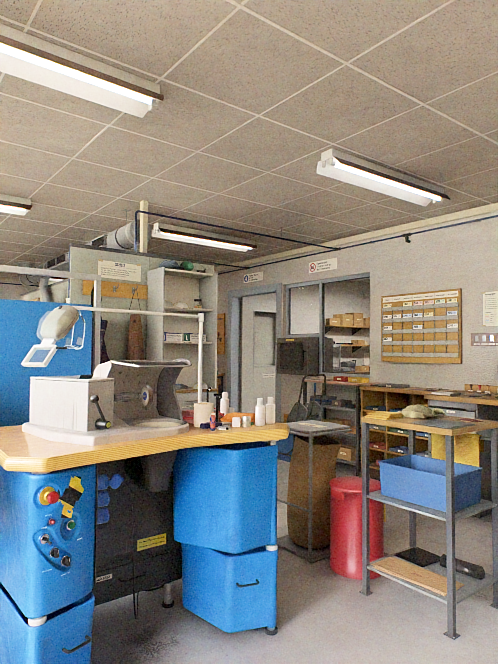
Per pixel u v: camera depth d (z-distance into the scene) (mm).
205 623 2273
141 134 2955
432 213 4600
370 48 2105
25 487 1639
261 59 2190
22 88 2455
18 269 2887
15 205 4134
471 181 3735
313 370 5908
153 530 2377
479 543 3251
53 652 1640
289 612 2373
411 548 2789
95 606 2417
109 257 3951
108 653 2047
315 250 5992
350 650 2079
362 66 2239
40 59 2058
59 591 1642
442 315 4621
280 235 5514
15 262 7338
